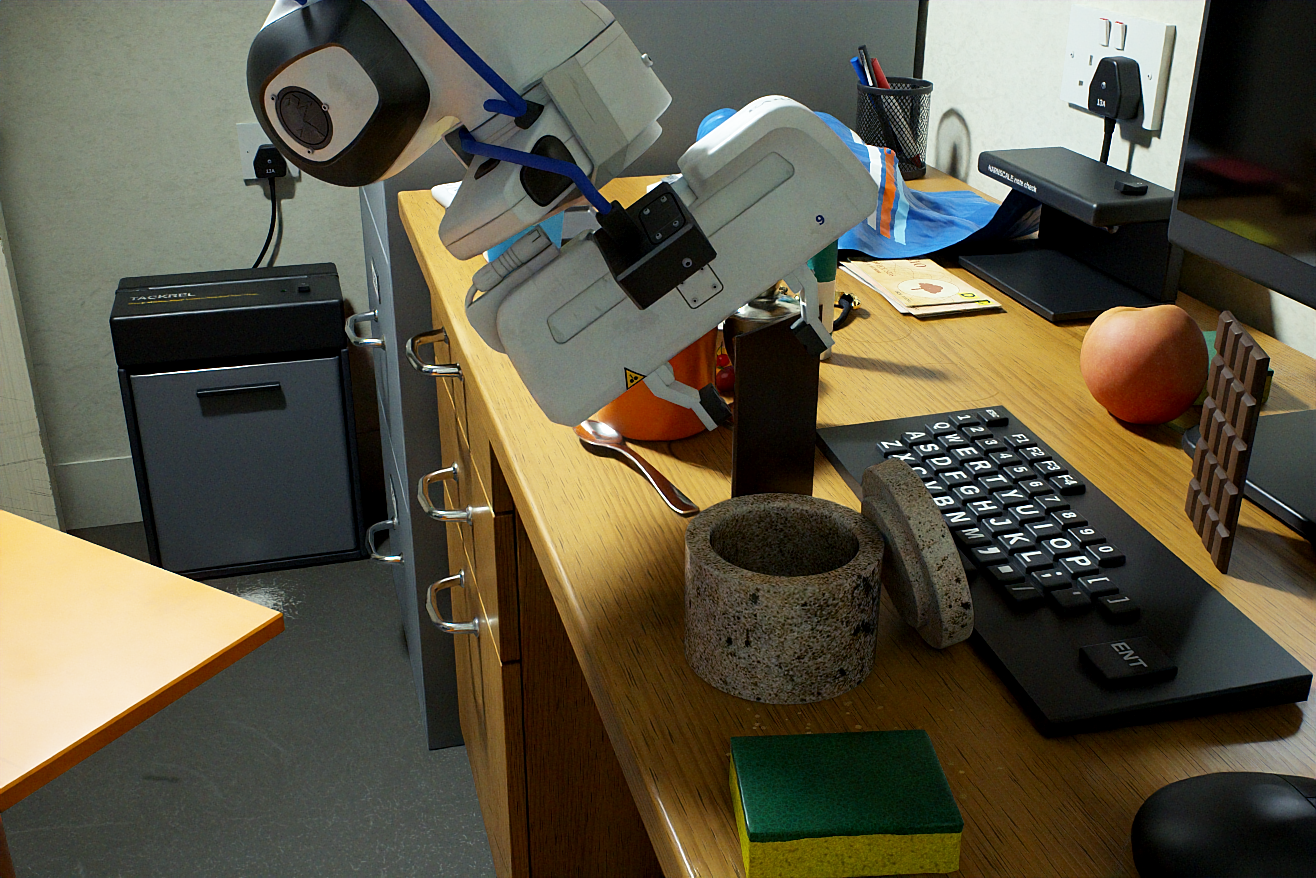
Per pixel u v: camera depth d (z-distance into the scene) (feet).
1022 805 1.768
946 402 2.995
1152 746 1.882
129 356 6.468
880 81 4.781
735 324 2.760
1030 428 2.869
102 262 7.036
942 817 1.629
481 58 2.002
